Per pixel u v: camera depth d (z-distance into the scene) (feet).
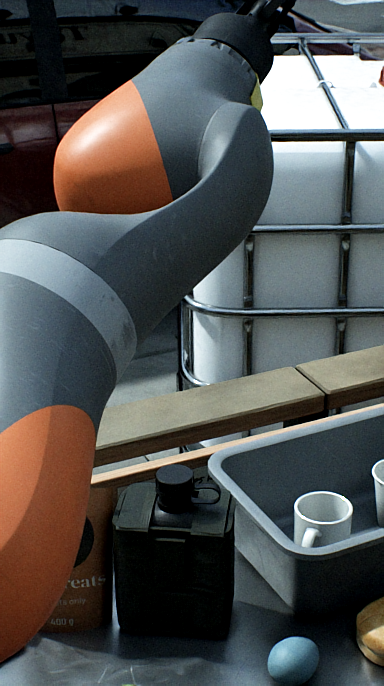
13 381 2.395
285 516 5.925
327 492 5.617
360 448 6.016
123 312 2.674
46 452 2.311
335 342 9.264
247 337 9.197
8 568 2.157
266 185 3.035
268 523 5.152
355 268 9.039
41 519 2.230
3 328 2.486
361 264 9.025
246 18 3.399
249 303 9.105
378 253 8.987
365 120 9.077
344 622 5.243
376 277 9.074
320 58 11.001
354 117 9.155
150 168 2.929
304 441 5.847
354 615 5.285
